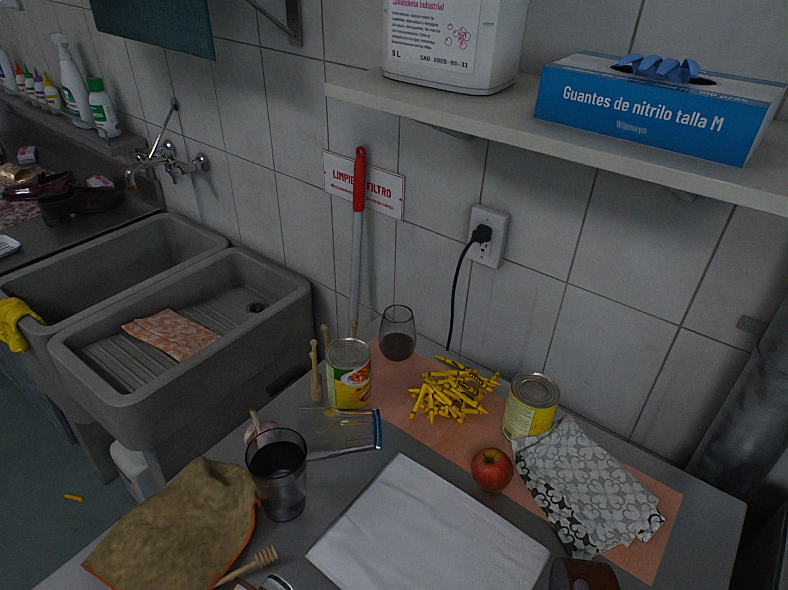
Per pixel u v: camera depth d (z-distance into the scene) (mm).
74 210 1732
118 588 651
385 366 985
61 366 1223
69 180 1845
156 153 1571
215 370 1268
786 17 622
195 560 671
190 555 675
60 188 1845
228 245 1644
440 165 1031
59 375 1362
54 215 1689
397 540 700
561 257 958
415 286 1235
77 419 1467
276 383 1193
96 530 1807
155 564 664
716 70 688
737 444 795
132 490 1824
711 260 802
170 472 1291
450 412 876
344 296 1431
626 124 588
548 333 1058
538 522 740
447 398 867
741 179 515
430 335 1283
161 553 675
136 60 1527
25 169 1973
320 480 787
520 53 763
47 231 1678
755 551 834
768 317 787
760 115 506
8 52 2065
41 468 2000
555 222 933
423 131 1019
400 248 1208
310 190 1312
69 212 1720
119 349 1319
